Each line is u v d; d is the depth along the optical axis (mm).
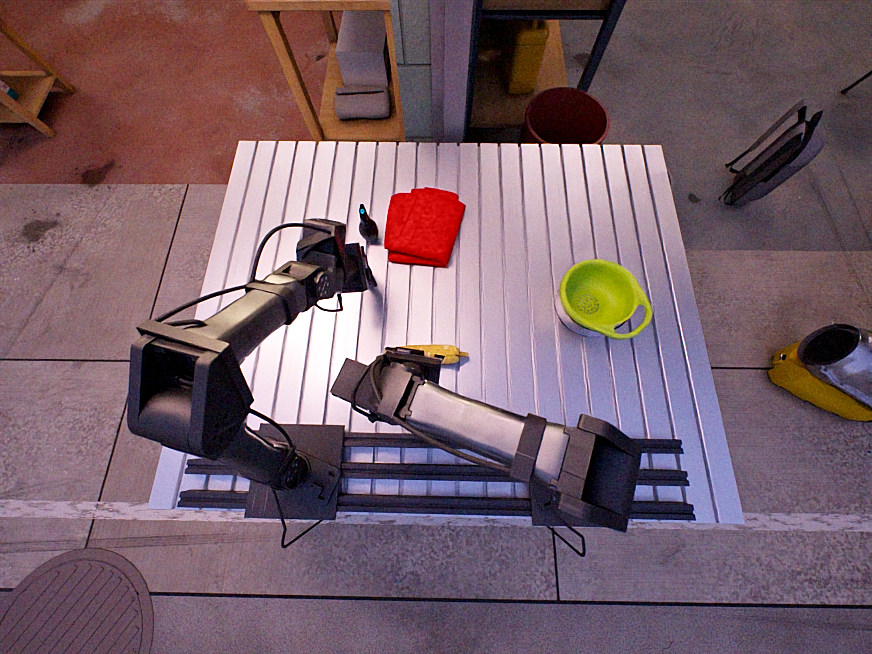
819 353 1378
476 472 697
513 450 318
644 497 703
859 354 1192
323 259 546
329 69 1823
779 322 1604
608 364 800
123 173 1895
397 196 911
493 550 1331
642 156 967
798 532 1341
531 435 312
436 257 839
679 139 1937
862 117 1977
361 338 811
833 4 2275
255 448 466
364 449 736
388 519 1365
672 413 753
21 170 1908
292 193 938
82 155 1936
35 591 1298
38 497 1400
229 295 847
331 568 1317
